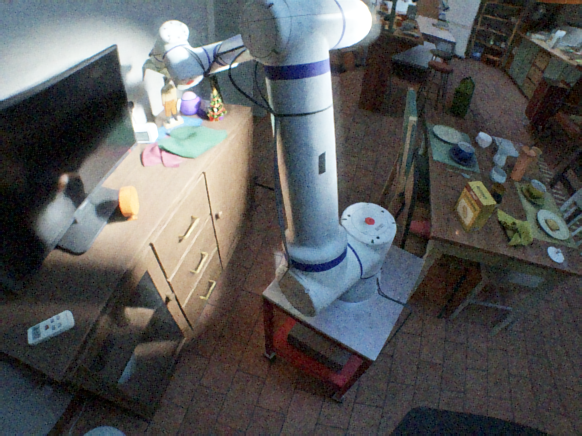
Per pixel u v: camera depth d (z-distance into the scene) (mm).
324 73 519
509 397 1338
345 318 983
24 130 611
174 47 869
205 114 1452
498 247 1113
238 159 1519
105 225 942
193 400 1330
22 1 685
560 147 3372
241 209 1749
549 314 1688
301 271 746
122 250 888
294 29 439
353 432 1262
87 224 926
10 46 680
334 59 4510
